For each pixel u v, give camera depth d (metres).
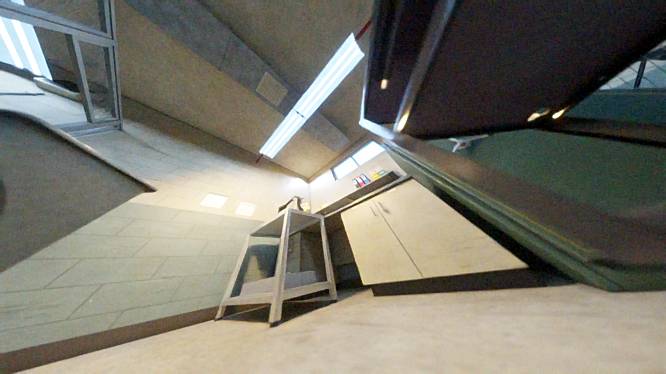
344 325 0.452
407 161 1.042
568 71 0.368
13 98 1.147
